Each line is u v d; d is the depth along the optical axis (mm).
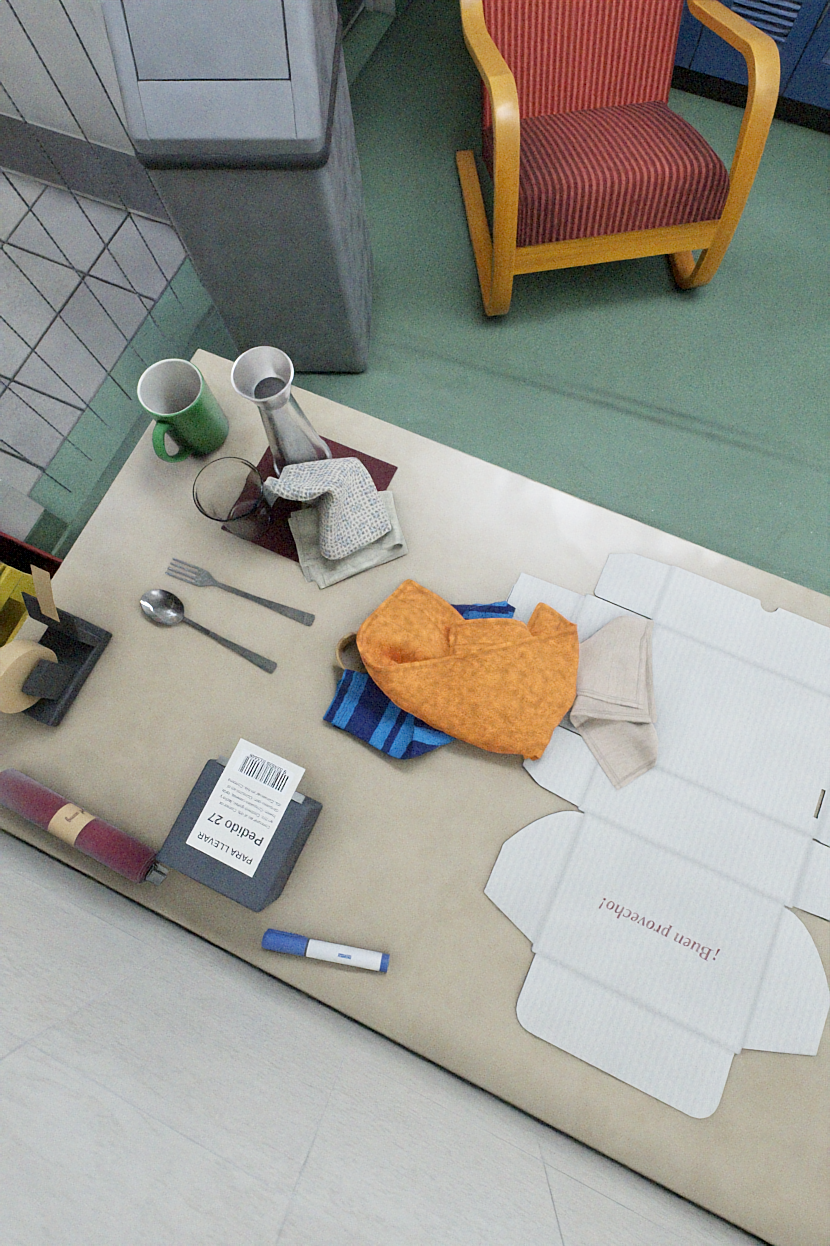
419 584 741
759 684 695
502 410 1652
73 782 695
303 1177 394
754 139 1338
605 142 1447
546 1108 602
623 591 727
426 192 1844
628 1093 603
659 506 1569
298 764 692
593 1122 598
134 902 672
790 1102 597
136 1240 304
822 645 704
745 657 704
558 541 749
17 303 1785
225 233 1255
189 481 785
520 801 675
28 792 664
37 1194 303
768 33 1676
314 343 1571
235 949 646
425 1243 387
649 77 1591
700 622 715
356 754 693
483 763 686
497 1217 442
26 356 1740
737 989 620
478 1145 520
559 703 670
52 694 685
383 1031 623
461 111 1919
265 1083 470
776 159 1834
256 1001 584
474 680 658
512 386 1670
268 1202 363
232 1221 339
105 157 1674
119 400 1697
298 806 609
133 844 653
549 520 756
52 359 1733
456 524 758
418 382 1682
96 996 479
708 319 1703
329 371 1680
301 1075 502
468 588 737
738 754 677
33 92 1561
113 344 1739
